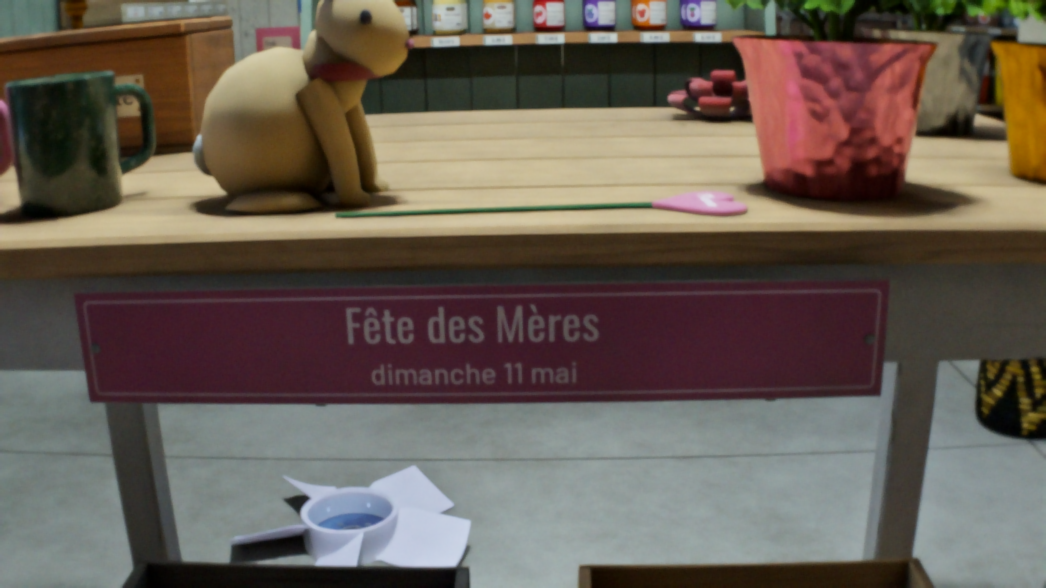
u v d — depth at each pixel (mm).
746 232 588
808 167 646
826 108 625
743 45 657
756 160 814
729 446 2075
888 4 597
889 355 668
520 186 726
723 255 593
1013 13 689
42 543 1745
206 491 1952
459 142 961
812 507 1801
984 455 1951
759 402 2292
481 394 621
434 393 622
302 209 657
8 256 620
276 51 674
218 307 616
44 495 1932
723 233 589
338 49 652
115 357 629
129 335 625
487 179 757
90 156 686
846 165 635
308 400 629
